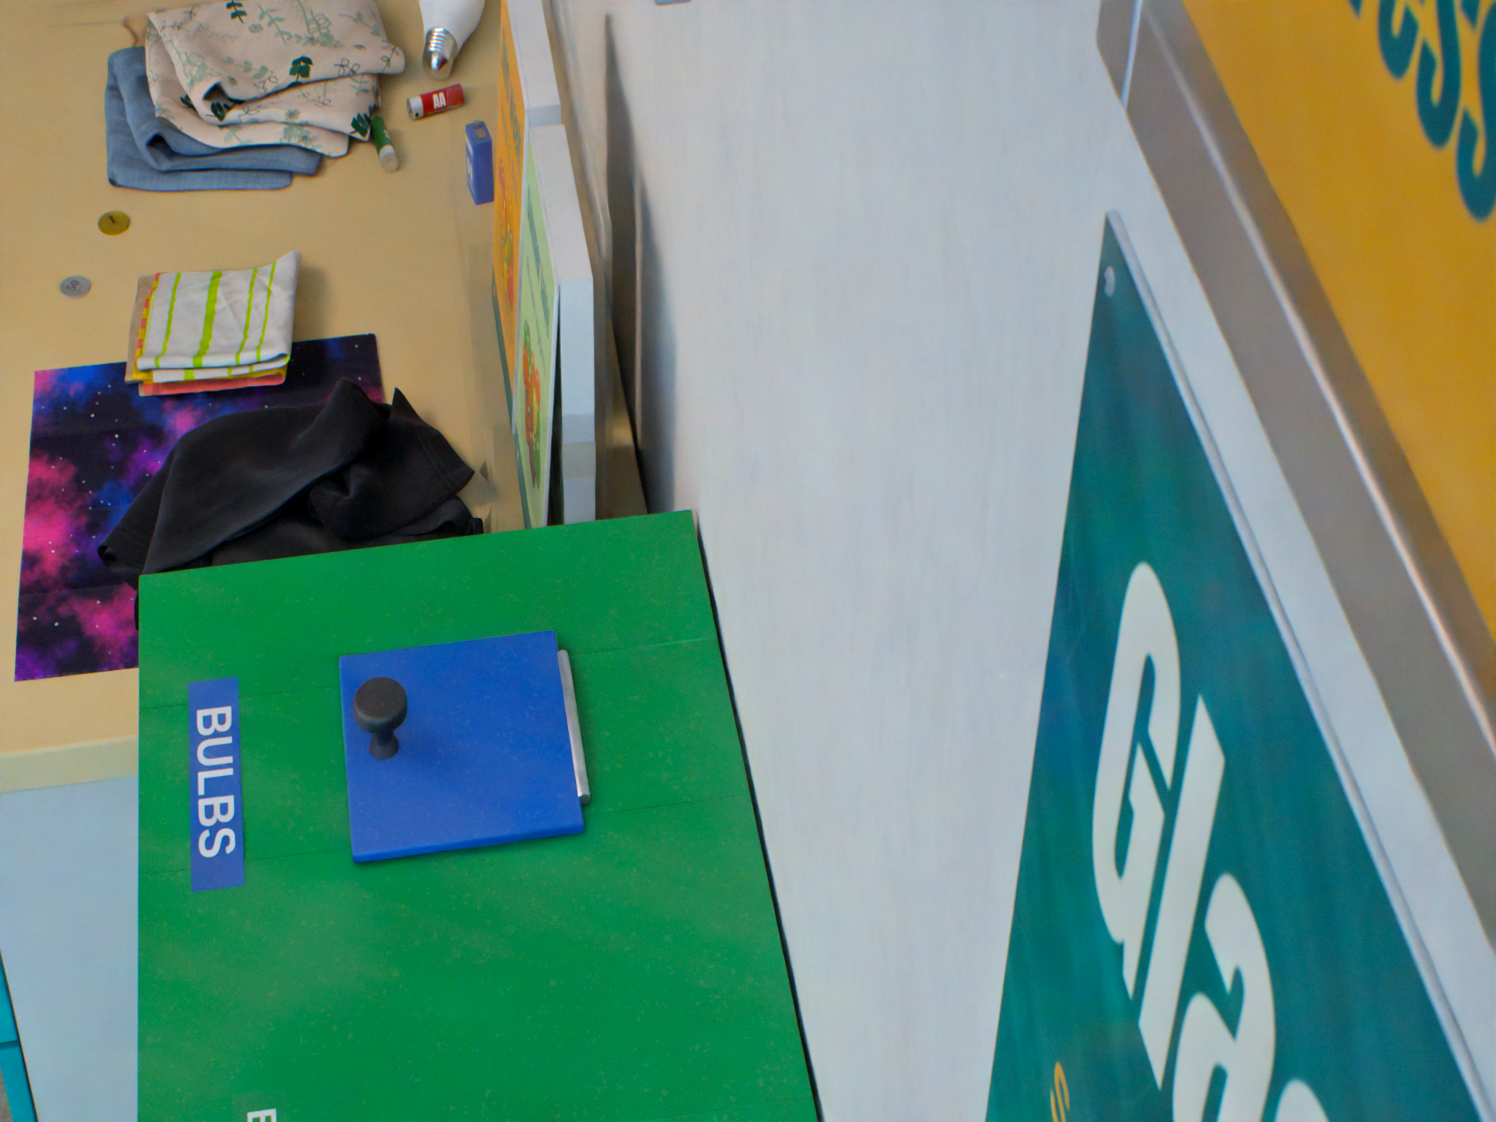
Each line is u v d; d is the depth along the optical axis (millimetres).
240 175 1915
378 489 1662
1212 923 591
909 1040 972
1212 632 575
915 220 850
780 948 1250
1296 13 496
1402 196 453
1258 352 510
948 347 818
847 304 976
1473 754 425
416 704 1347
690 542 1441
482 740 1330
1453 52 428
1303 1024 537
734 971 1241
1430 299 445
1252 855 560
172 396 1755
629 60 1611
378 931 1257
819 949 1162
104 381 1766
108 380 1767
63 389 1760
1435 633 436
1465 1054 461
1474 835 427
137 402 1751
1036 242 704
